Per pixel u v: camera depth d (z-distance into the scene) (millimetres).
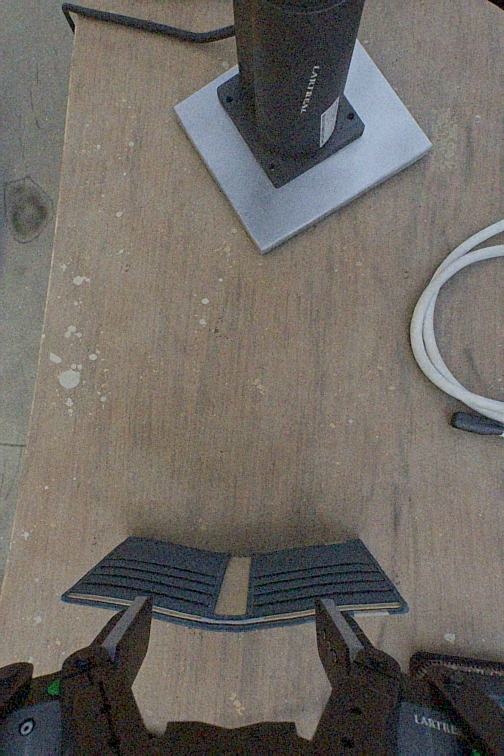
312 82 183
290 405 227
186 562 198
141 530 229
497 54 237
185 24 267
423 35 244
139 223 254
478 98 235
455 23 243
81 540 233
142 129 262
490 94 235
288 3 154
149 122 262
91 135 266
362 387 223
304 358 229
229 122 245
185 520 227
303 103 193
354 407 222
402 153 228
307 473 221
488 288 221
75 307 252
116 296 250
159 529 228
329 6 153
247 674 212
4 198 1321
